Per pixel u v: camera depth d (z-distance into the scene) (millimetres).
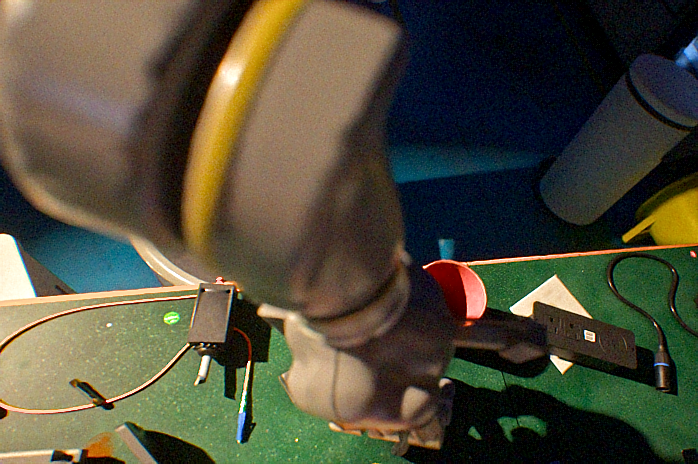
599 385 515
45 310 356
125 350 362
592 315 564
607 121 1303
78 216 92
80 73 69
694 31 1868
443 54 1912
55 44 68
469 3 2207
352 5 89
